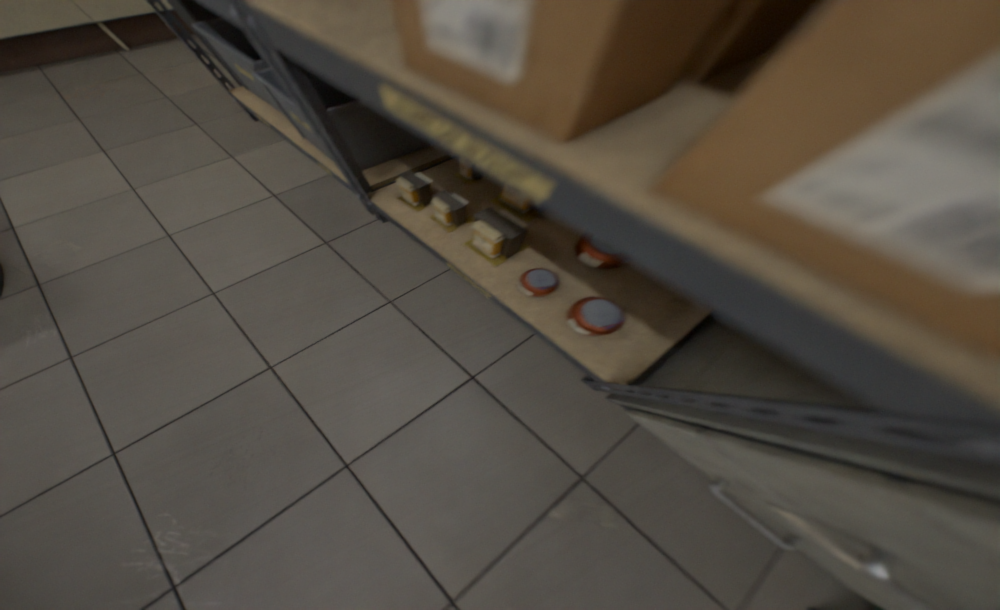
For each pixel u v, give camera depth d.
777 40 0.228
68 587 0.386
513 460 0.469
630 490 0.451
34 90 0.993
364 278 0.639
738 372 0.333
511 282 0.527
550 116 0.163
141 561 0.400
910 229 0.097
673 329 0.486
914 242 0.099
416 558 0.408
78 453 0.462
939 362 0.110
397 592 0.390
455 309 0.603
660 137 0.179
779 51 0.244
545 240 0.578
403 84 0.211
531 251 0.563
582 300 0.460
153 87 1.016
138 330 0.567
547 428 0.493
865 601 0.393
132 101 0.970
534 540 0.419
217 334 0.566
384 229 0.709
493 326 0.585
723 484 0.353
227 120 0.925
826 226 0.113
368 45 0.235
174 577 0.393
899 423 0.138
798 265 0.131
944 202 0.088
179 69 1.083
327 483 0.449
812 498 0.232
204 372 0.529
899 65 0.075
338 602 0.384
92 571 0.394
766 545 0.421
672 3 0.124
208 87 1.022
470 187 0.651
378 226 0.713
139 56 1.127
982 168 0.079
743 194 0.124
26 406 0.496
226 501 0.435
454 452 0.473
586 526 0.428
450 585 0.394
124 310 0.589
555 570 0.403
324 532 0.419
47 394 0.506
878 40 0.074
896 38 0.073
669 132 0.182
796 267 0.131
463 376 0.534
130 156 0.828
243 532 0.418
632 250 0.176
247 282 0.626
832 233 0.113
